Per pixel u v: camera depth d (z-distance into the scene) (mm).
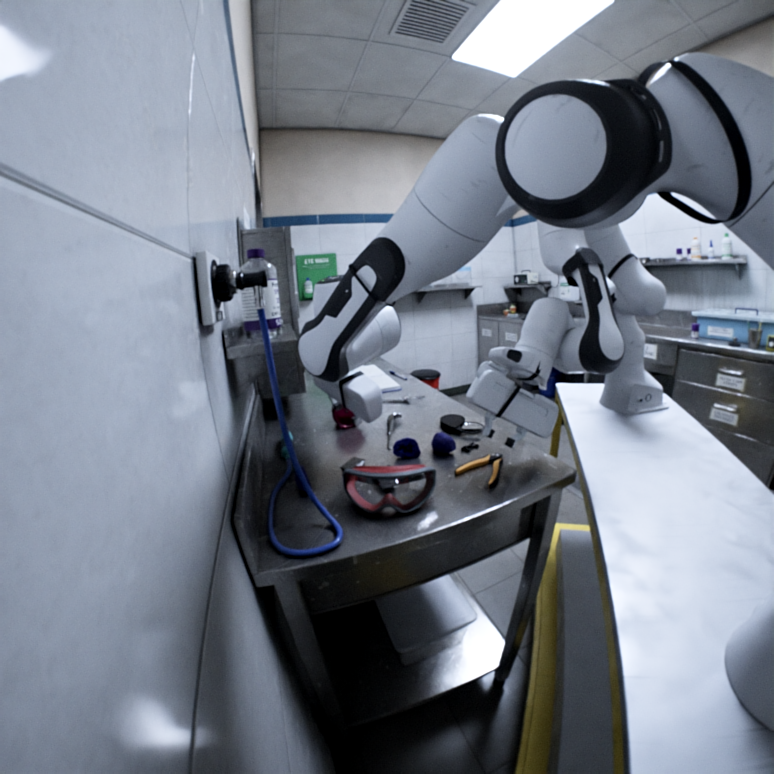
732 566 213
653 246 1855
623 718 126
